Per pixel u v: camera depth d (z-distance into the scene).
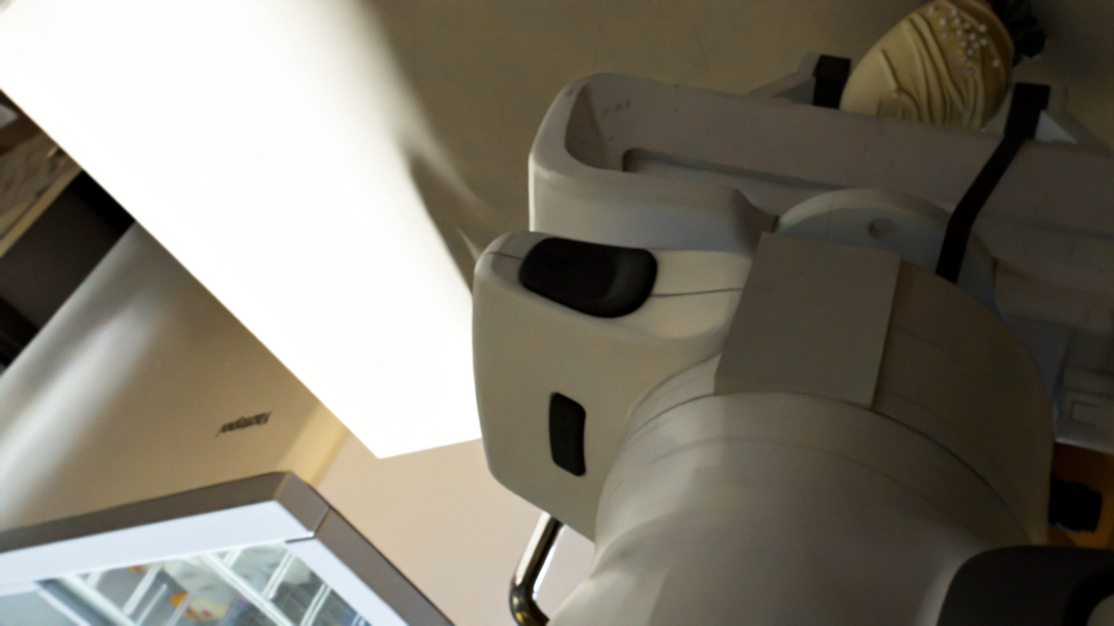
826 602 0.198
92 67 0.599
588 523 0.302
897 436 0.228
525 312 0.276
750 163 0.339
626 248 0.284
